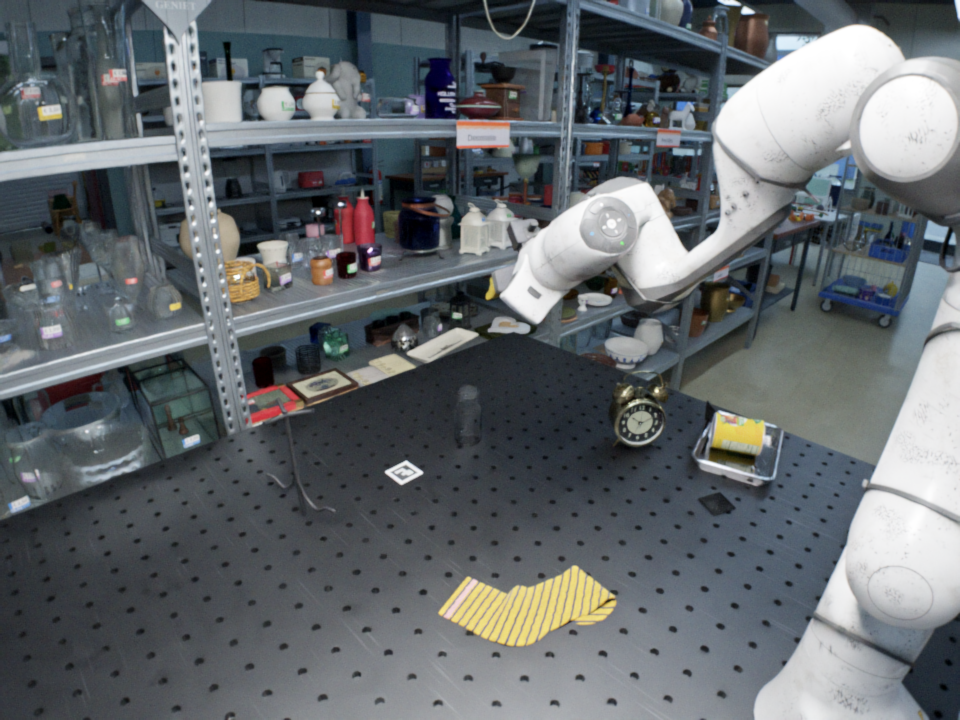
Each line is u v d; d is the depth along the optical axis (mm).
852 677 456
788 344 3981
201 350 3707
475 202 2173
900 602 345
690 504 957
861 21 6896
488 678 641
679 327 3208
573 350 2956
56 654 618
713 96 2455
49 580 733
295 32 5465
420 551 847
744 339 4059
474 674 646
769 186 493
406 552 844
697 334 3223
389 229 1974
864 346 3974
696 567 813
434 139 3904
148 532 853
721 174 522
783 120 438
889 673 438
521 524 910
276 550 836
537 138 2526
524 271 717
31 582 724
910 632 426
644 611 745
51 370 943
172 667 626
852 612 459
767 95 446
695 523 909
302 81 5007
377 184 5959
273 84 5261
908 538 347
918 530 346
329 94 1222
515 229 801
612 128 1938
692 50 2629
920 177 313
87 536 831
